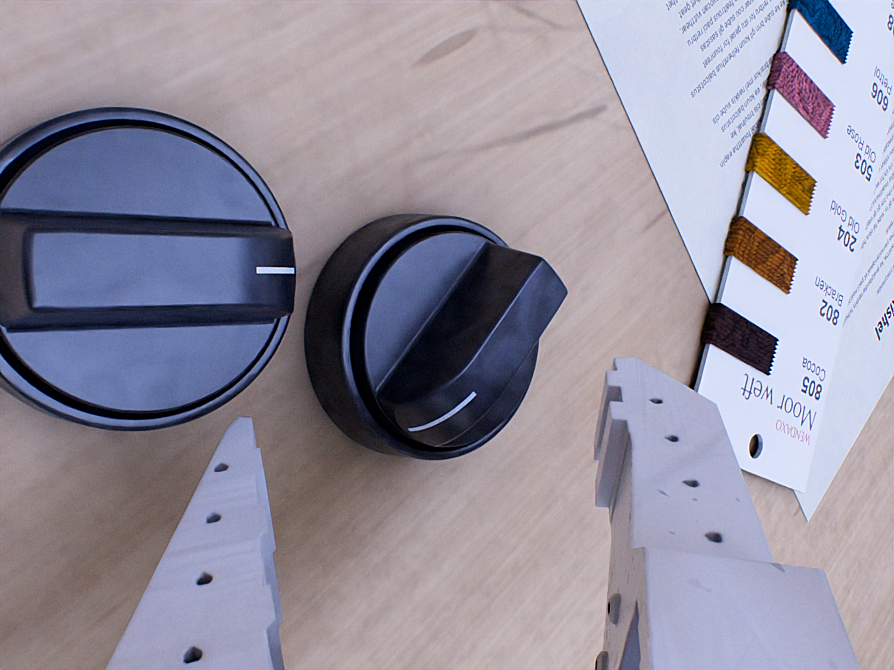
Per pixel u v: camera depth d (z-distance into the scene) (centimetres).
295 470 13.5
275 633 7.7
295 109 13.0
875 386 26.9
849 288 24.6
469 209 15.4
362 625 14.5
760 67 21.2
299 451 13.5
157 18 11.5
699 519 8.8
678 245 19.6
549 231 16.8
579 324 17.6
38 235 8.2
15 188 9.3
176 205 10.4
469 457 15.9
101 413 10.5
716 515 8.8
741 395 21.3
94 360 9.9
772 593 6.6
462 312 12.9
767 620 6.4
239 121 12.4
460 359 12.1
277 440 13.2
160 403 10.5
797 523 24.4
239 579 8.1
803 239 22.7
